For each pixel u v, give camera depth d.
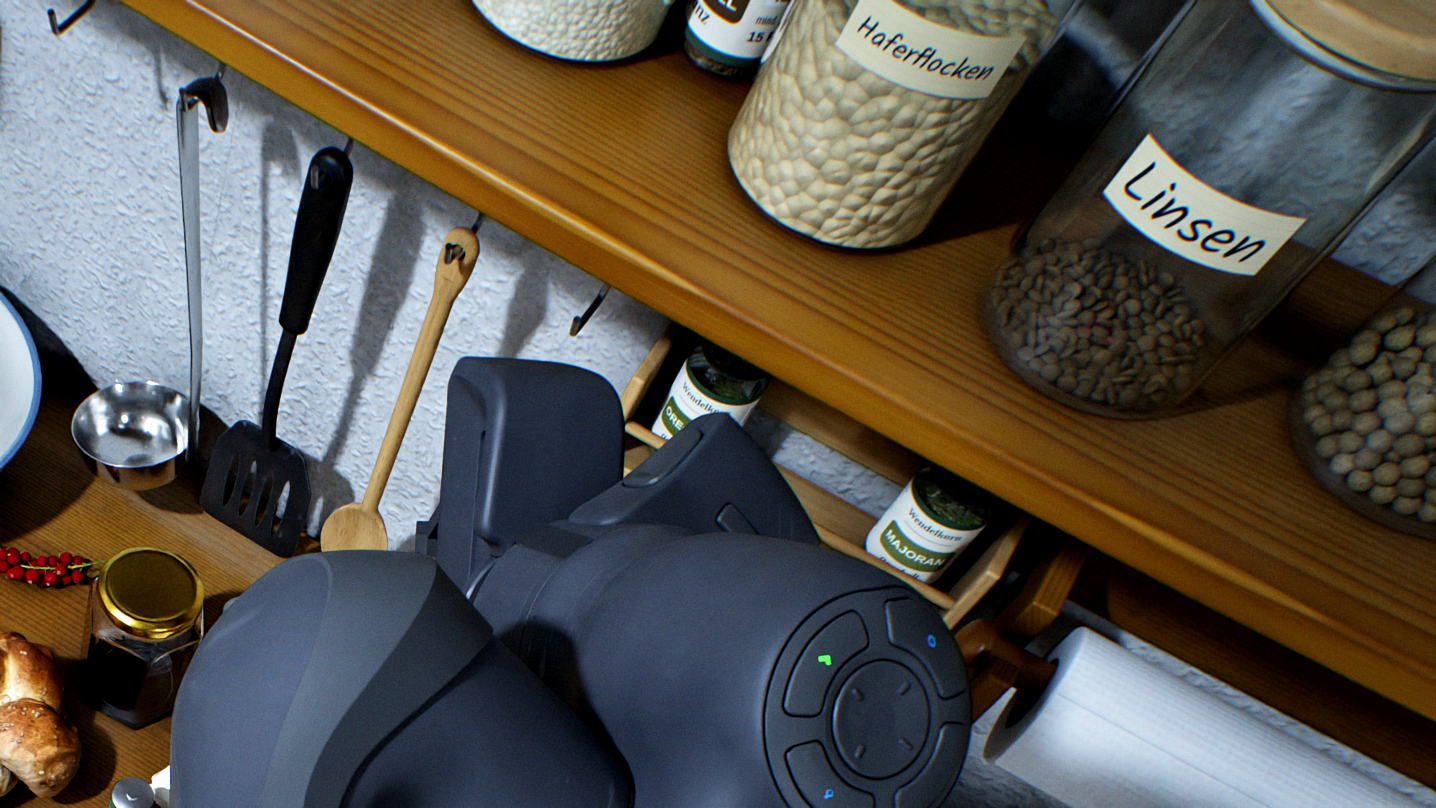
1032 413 0.683
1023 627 0.876
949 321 0.701
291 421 1.166
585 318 0.890
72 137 1.085
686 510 0.583
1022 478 0.672
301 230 0.943
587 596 0.540
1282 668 0.902
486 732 0.461
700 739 0.465
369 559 0.473
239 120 1.007
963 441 0.673
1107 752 0.848
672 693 0.475
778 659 0.447
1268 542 0.669
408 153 0.709
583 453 0.633
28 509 1.198
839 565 0.466
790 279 0.697
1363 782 0.845
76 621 1.159
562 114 0.721
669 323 0.952
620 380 0.997
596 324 0.978
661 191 0.709
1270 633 0.669
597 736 0.503
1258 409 0.705
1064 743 0.853
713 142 0.729
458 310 1.022
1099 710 0.847
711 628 0.468
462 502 0.672
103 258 1.148
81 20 1.016
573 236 0.696
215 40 0.720
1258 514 0.676
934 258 0.718
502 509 0.629
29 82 1.072
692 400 0.913
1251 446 0.694
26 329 1.170
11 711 1.046
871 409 0.683
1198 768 0.841
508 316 1.006
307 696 0.442
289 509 1.148
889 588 0.461
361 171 0.987
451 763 0.455
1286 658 0.896
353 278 1.046
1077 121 0.774
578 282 0.964
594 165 0.709
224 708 0.459
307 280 0.968
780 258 0.702
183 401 1.168
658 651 0.484
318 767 0.429
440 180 0.710
